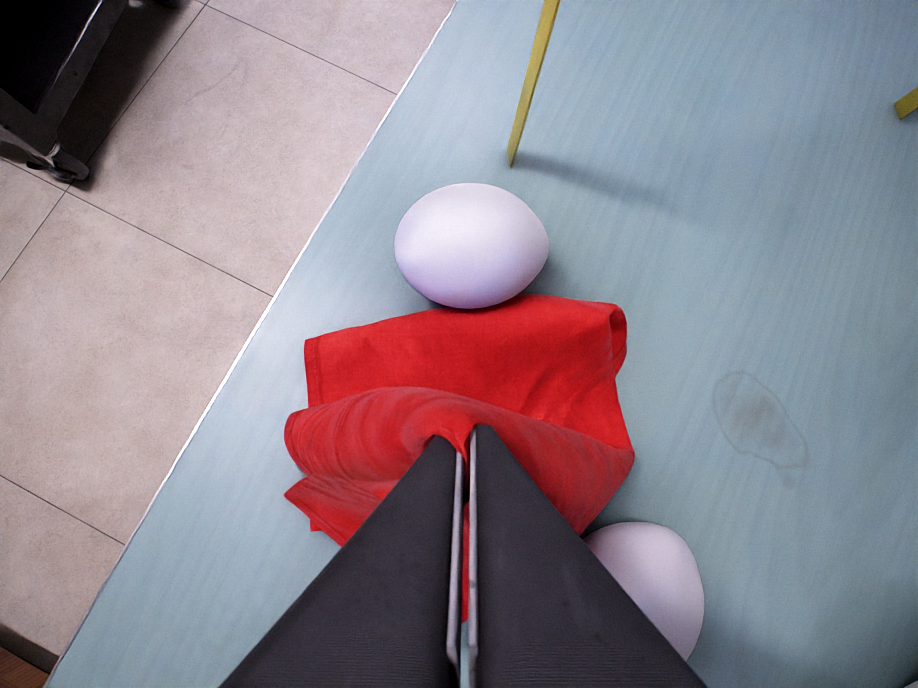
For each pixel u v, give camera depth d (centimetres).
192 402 100.0
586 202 28.2
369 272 26.7
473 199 21.2
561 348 23.9
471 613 6.4
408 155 28.1
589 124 29.2
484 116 28.9
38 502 94.6
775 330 27.5
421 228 21.4
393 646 5.9
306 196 110.0
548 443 13.8
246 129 112.2
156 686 22.3
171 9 117.1
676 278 27.7
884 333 27.9
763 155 29.6
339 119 114.1
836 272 28.4
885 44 31.9
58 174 100.5
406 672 5.6
